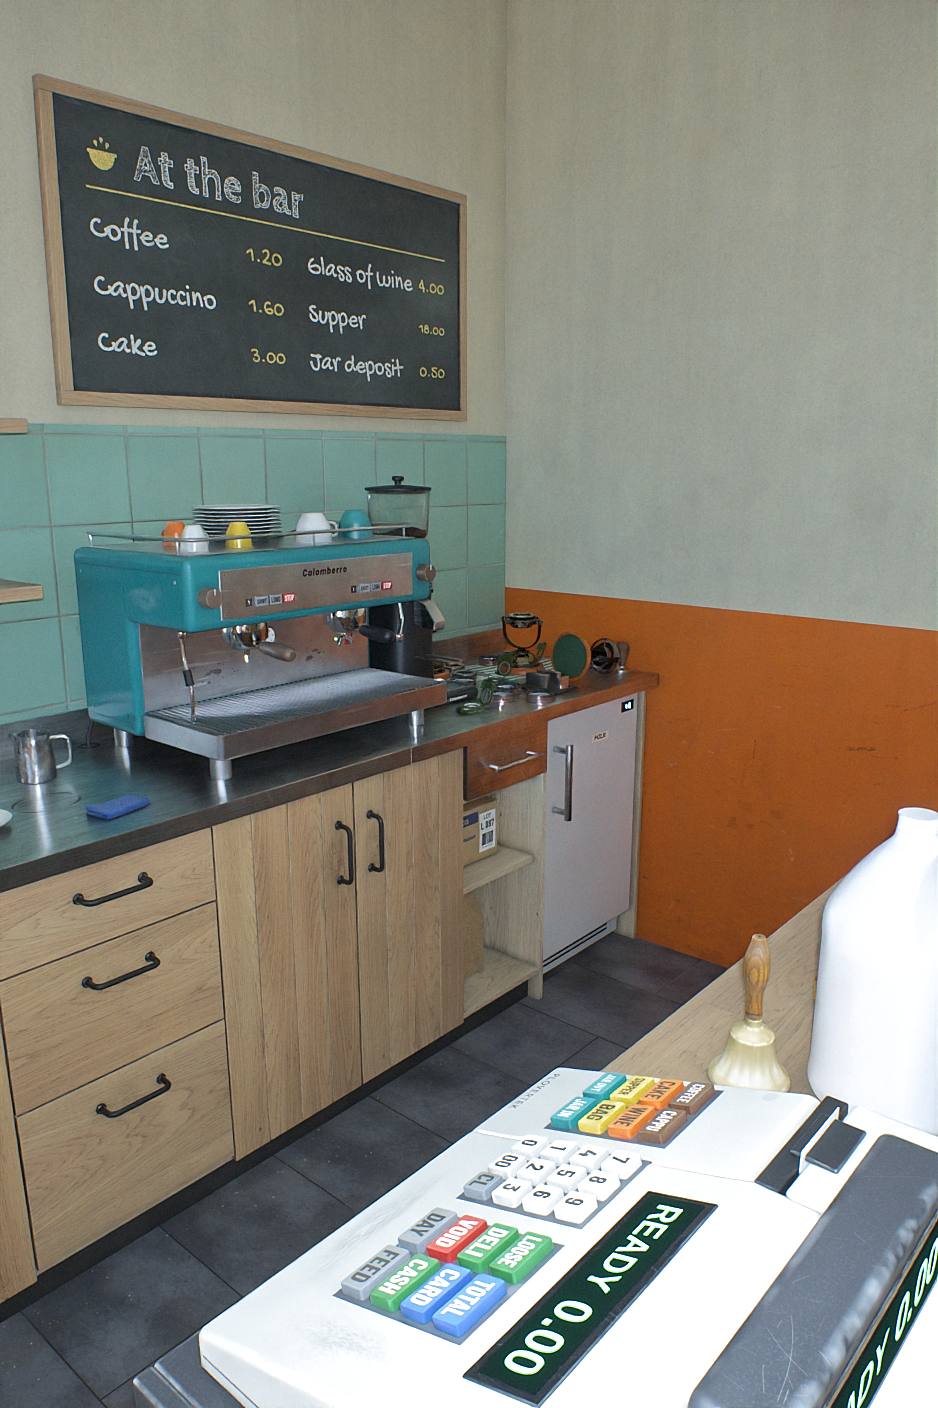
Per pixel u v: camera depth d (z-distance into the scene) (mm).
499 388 3282
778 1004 1165
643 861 3280
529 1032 2787
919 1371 454
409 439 2997
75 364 2177
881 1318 339
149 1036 1904
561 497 3234
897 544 2578
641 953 3238
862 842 2782
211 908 1970
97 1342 1777
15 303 2081
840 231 2527
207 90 2331
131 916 1834
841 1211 372
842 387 2596
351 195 2674
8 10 1971
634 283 2929
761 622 2863
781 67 2543
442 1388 469
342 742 2346
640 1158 631
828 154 2510
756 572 2846
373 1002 2376
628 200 2892
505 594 3457
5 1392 1672
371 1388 480
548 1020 2847
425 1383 475
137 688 2145
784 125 2567
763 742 2926
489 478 3299
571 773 2812
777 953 1288
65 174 2092
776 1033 1105
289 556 2121
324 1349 519
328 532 2225
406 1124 2394
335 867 2212
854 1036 924
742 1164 603
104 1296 1880
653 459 2994
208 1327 562
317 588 2188
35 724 2244
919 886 895
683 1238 541
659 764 3173
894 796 2701
